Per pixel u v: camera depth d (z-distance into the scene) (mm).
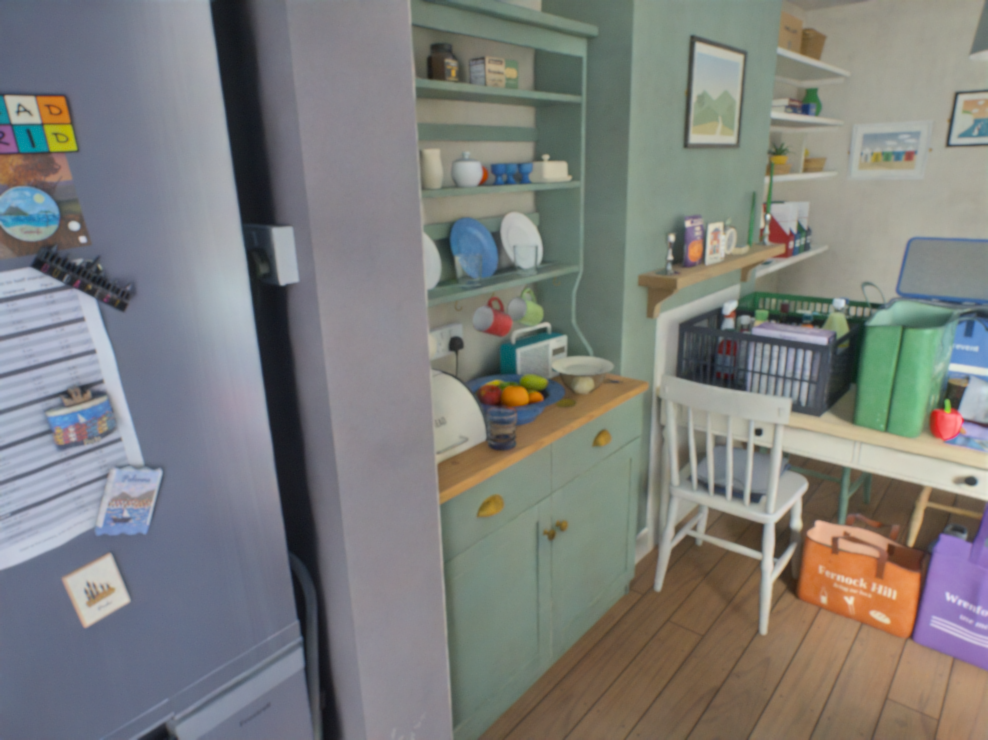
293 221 991
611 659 2154
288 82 915
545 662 2034
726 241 2564
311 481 1153
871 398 2012
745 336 2247
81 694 768
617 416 2109
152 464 784
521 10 1734
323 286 1002
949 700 1955
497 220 2128
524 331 2174
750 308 2637
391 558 1225
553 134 2175
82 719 775
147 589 807
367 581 1188
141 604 805
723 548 2753
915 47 3748
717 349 2327
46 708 741
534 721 1922
